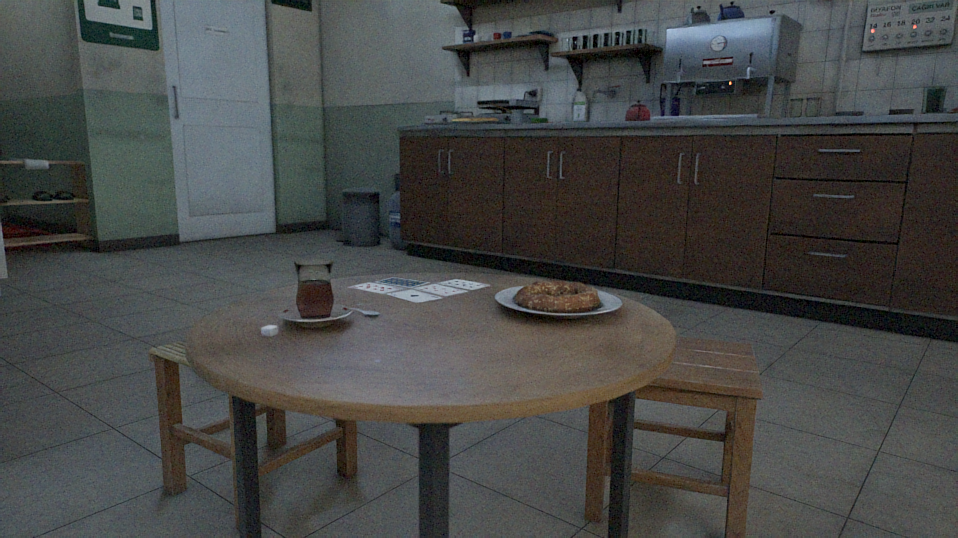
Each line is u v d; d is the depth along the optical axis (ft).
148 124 15.244
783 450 5.435
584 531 4.234
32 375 6.974
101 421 5.835
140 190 15.286
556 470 5.027
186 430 4.446
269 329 2.816
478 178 13.091
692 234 10.450
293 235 18.133
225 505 4.493
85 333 8.521
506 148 12.551
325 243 16.710
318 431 5.662
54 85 16.514
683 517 4.417
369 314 3.158
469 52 15.251
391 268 13.360
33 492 4.656
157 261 13.806
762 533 4.253
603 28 13.054
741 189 9.879
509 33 13.936
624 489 3.389
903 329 9.005
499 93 14.881
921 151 8.423
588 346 2.741
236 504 4.165
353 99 18.092
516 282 4.043
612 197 11.258
